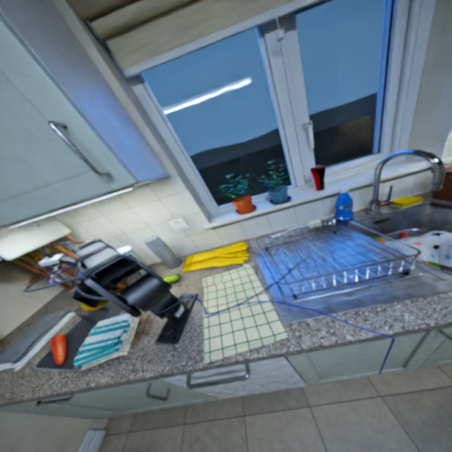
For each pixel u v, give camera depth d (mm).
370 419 663
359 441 625
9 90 286
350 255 561
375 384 745
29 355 554
